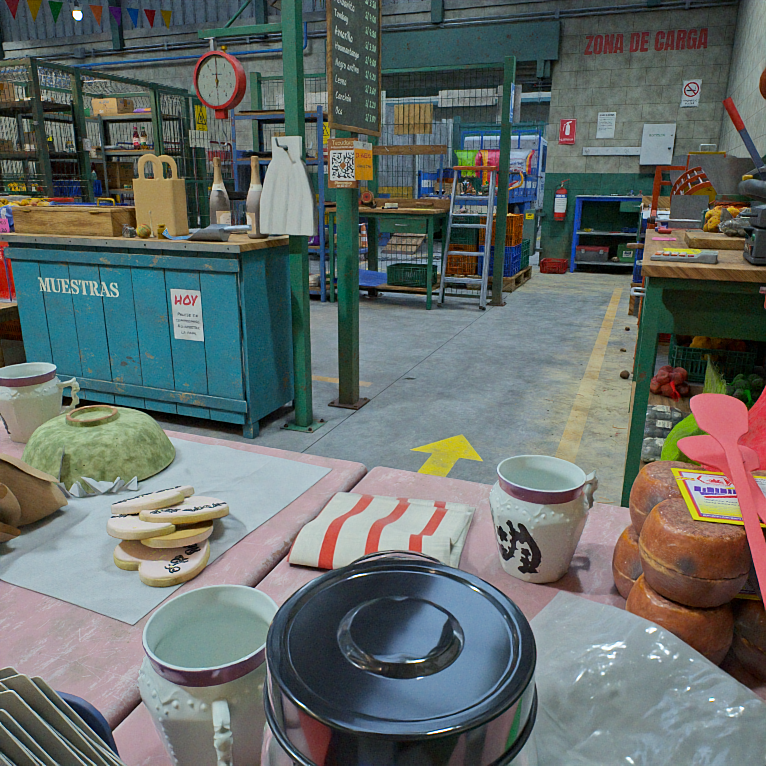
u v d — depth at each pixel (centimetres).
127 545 58.7
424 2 838.7
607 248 807.0
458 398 332.7
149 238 272.6
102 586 54.2
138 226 270.3
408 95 901.5
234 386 270.7
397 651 19.5
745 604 45.0
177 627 38.5
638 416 172.6
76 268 284.7
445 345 442.2
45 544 59.8
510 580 55.6
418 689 18.4
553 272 805.5
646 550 44.3
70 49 1055.5
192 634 39.8
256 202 268.1
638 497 50.5
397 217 554.1
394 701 18.0
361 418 303.3
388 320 522.0
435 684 18.6
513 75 535.9
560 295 647.4
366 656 19.4
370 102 295.4
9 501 58.9
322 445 271.7
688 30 745.3
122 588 53.9
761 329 164.4
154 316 276.1
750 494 44.5
